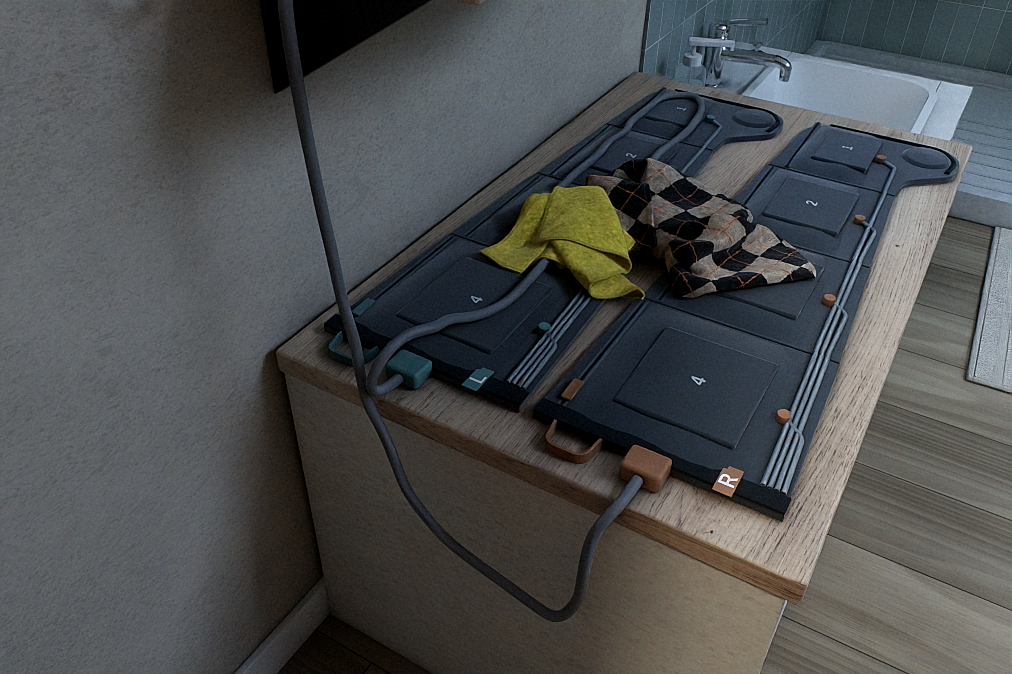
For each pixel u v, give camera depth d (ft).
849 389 2.903
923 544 4.432
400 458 3.027
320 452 3.298
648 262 3.505
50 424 2.364
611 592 2.799
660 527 2.461
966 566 4.327
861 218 3.681
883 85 6.277
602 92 4.946
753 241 3.452
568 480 2.570
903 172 4.085
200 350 2.779
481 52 3.665
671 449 2.607
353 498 3.356
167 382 2.698
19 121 2.005
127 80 2.218
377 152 3.257
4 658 2.495
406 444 2.960
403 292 3.227
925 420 5.163
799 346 3.030
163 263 2.524
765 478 2.514
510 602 3.160
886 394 5.344
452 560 3.216
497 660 3.451
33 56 1.983
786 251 3.437
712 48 5.979
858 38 9.500
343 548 3.631
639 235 3.485
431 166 3.619
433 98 3.464
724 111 4.619
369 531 3.432
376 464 3.132
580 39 4.463
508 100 4.010
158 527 2.884
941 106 5.929
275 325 3.069
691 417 2.689
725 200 3.543
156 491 2.818
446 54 3.441
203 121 2.479
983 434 5.074
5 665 2.507
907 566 4.323
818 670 3.869
